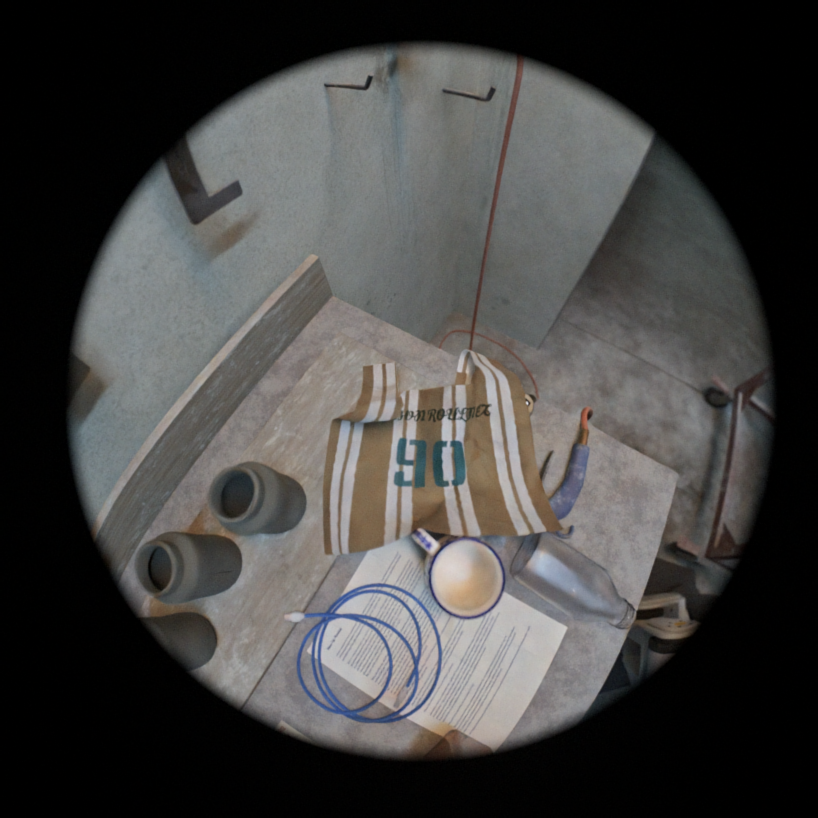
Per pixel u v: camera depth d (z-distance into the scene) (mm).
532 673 369
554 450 490
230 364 463
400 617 401
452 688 365
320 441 484
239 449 494
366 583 418
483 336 1516
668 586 930
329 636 391
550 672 369
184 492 466
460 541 360
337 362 539
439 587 405
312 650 379
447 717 349
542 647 382
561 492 447
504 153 491
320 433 489
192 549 318
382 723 346
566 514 436
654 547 428
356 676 371
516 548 435
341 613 403
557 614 399
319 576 409
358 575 423
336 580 420
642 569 417
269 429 492
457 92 592
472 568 418
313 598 410
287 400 512
